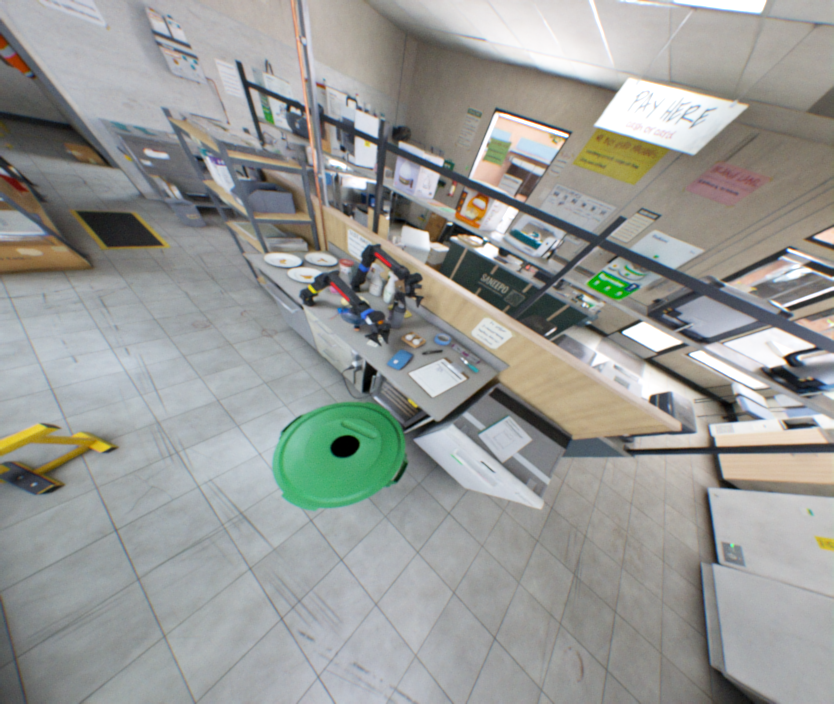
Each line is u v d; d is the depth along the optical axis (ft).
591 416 3.478
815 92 4.812
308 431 2.972
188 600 3.059
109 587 2.959
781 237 7.628
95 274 6.307
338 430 3.062
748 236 8.034
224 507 3.786
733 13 3.910
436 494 4.844
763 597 4.339
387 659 3.181
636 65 6.215
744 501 6.181
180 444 4.207
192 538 3.451
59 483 3.438
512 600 3.994
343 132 3.704
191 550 3.367
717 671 4.108
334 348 4.741
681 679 3.897
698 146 4.901
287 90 4.266
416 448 5.425
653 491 6.516
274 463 2.685
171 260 7.551
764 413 8.982
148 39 7.029
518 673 3.430
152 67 7.435
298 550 3.680
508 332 3.525
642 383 3.756
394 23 9.675
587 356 3.719
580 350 3.793
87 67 6.847
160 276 6.927
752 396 9.835
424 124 12.632
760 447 2.484
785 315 1.890
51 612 2.730
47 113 11.716
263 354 6.039
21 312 5.045
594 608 4.243
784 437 7.325
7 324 4.796
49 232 5.891
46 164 9.442
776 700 3.438
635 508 5.965
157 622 2.881
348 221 4.443
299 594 3.365
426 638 3.415
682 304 2.238
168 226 8.826
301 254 5.066
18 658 2.494
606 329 12.982
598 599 4.358
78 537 3.164
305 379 5.874
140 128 7.878
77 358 4.721
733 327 2.126
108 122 7.495
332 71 9.850
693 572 5.228
